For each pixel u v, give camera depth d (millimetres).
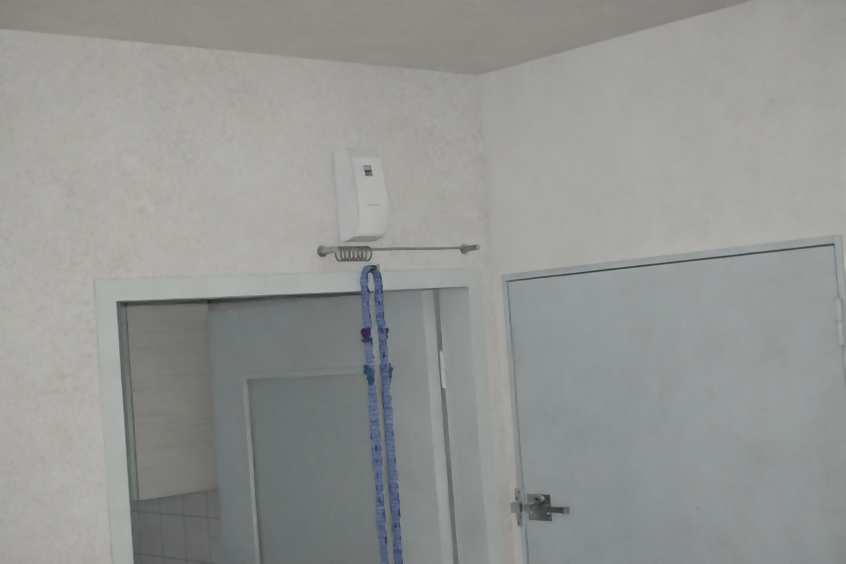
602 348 3317
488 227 3587
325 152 3253
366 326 3269
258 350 4147
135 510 4962
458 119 3546
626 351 3263
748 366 3012
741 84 3005
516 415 3534
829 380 2865
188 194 2997
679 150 3133
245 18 2806
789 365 2935
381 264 3341
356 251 3224
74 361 2791
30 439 2716
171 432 4421
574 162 3368
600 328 3320
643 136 3208
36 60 2785
